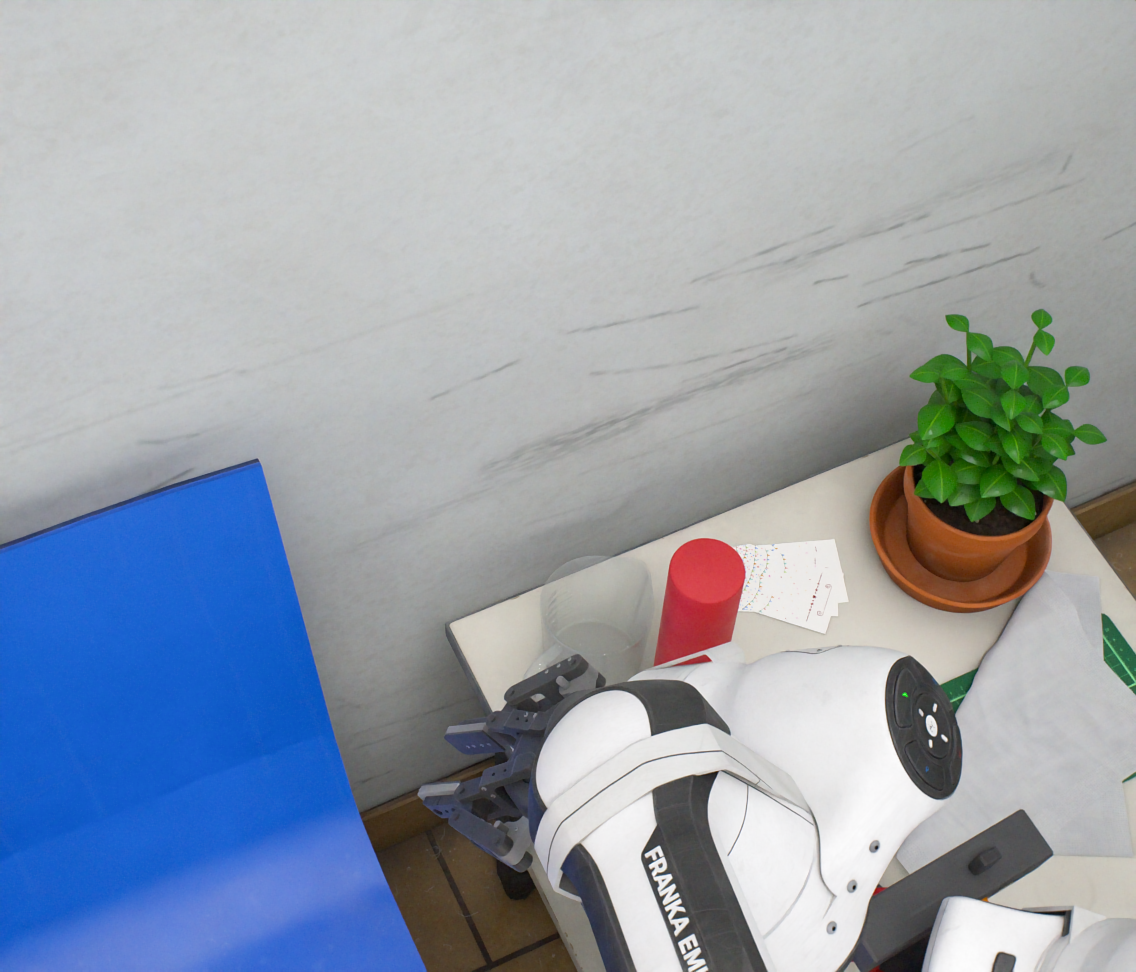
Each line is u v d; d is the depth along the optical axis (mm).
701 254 1274
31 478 1132
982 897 932
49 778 1259
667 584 1222
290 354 1152
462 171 1085
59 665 1188
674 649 1264
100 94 910
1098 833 1329
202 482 1137
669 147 1158
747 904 709
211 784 1342
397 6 954
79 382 1080
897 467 1474
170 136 955
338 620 1459
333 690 1554
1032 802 1338
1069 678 1397
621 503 1519
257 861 1395
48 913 1342
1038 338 1299
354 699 1586
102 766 1276
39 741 1229
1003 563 1450
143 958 1366
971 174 1352
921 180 1327
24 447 1105
